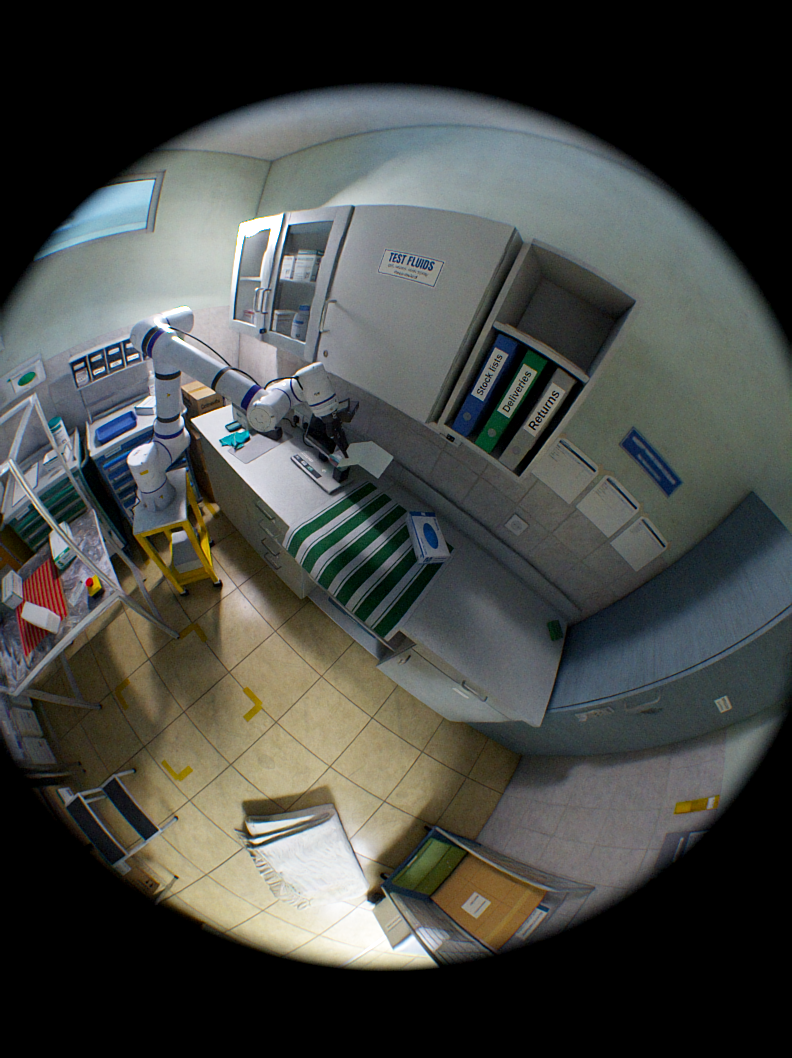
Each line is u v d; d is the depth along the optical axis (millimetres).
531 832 618
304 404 1435
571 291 443
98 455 782
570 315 504
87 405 752
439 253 398
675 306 248
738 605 242
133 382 1012
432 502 1271
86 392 733
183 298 900
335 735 1200
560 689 843
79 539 668
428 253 410
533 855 450
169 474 1078
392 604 898
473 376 646
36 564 466
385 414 1182
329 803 900
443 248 384
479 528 1179
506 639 940
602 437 668
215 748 912
